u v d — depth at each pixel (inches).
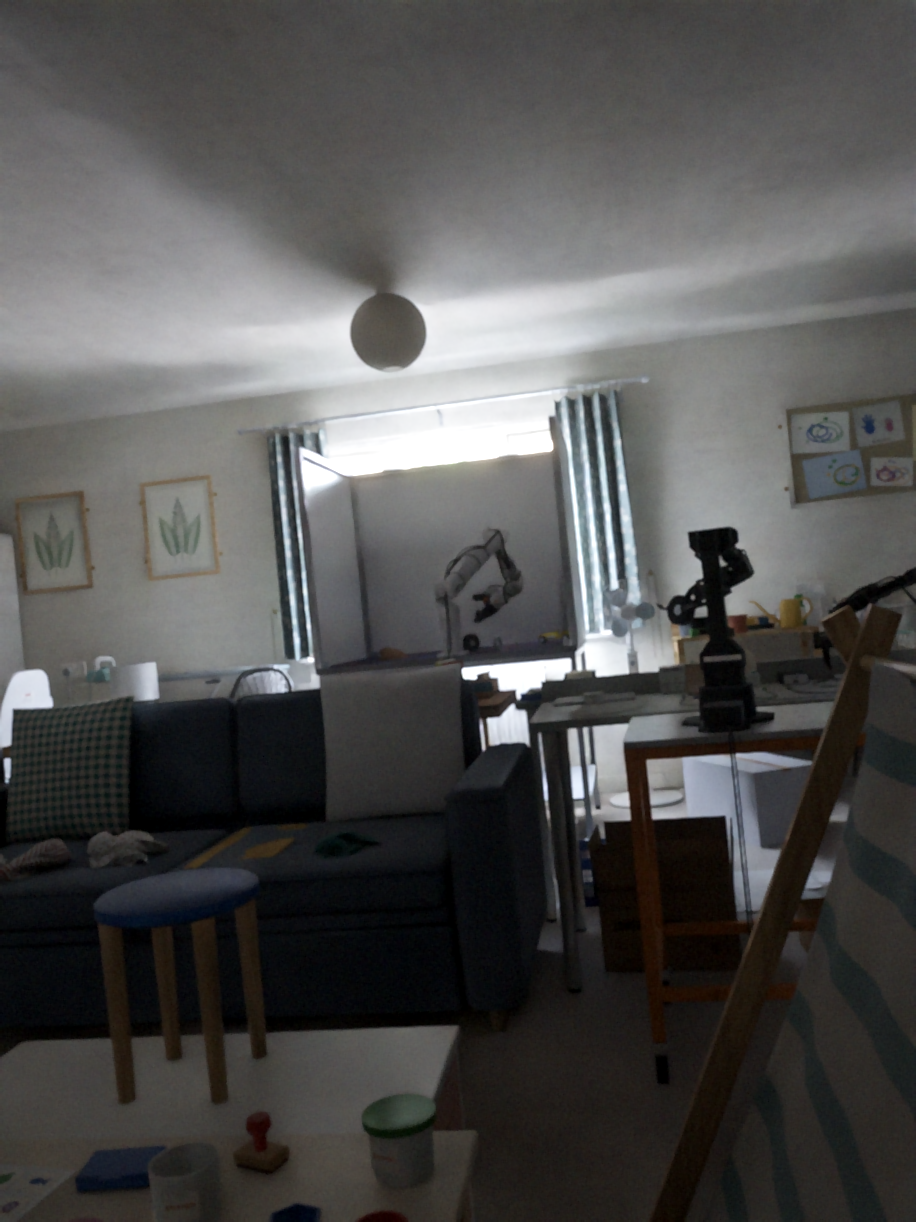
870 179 150.01
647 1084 87.44
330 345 209.80
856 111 127.63
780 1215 42.92
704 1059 91.07
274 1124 49.33
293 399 234.59
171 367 214.46
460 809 99.89
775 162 140.70
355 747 123.64
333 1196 40.38
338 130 119.51
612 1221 68.53
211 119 114.07
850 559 216.33
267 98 110.79
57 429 243.31
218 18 95.61
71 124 112.10
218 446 237.30
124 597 240.80
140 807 132.01
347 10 96.37
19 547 243.86
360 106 114.48
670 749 86.60
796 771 165.30
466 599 211.83
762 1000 54.17
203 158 123.10
